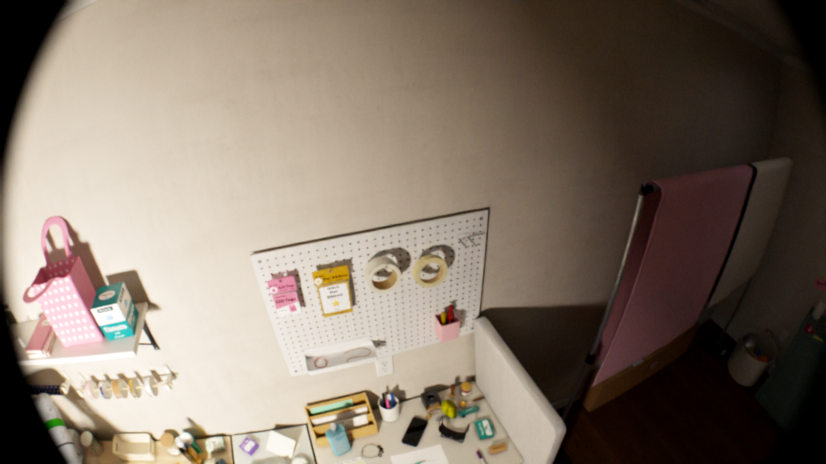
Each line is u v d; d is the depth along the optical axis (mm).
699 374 2412
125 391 1059
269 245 1111
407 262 1289
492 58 1070
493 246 1420
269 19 810
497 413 1565
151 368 1144
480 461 1382
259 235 1084
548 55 1122
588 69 1196
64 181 742
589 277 1741
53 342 769
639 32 1187
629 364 1705
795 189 1892
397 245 1244
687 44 1295
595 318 1952
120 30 643
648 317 1520
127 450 1192
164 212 935
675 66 1329
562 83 1190
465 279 1417
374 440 1482
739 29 1347
